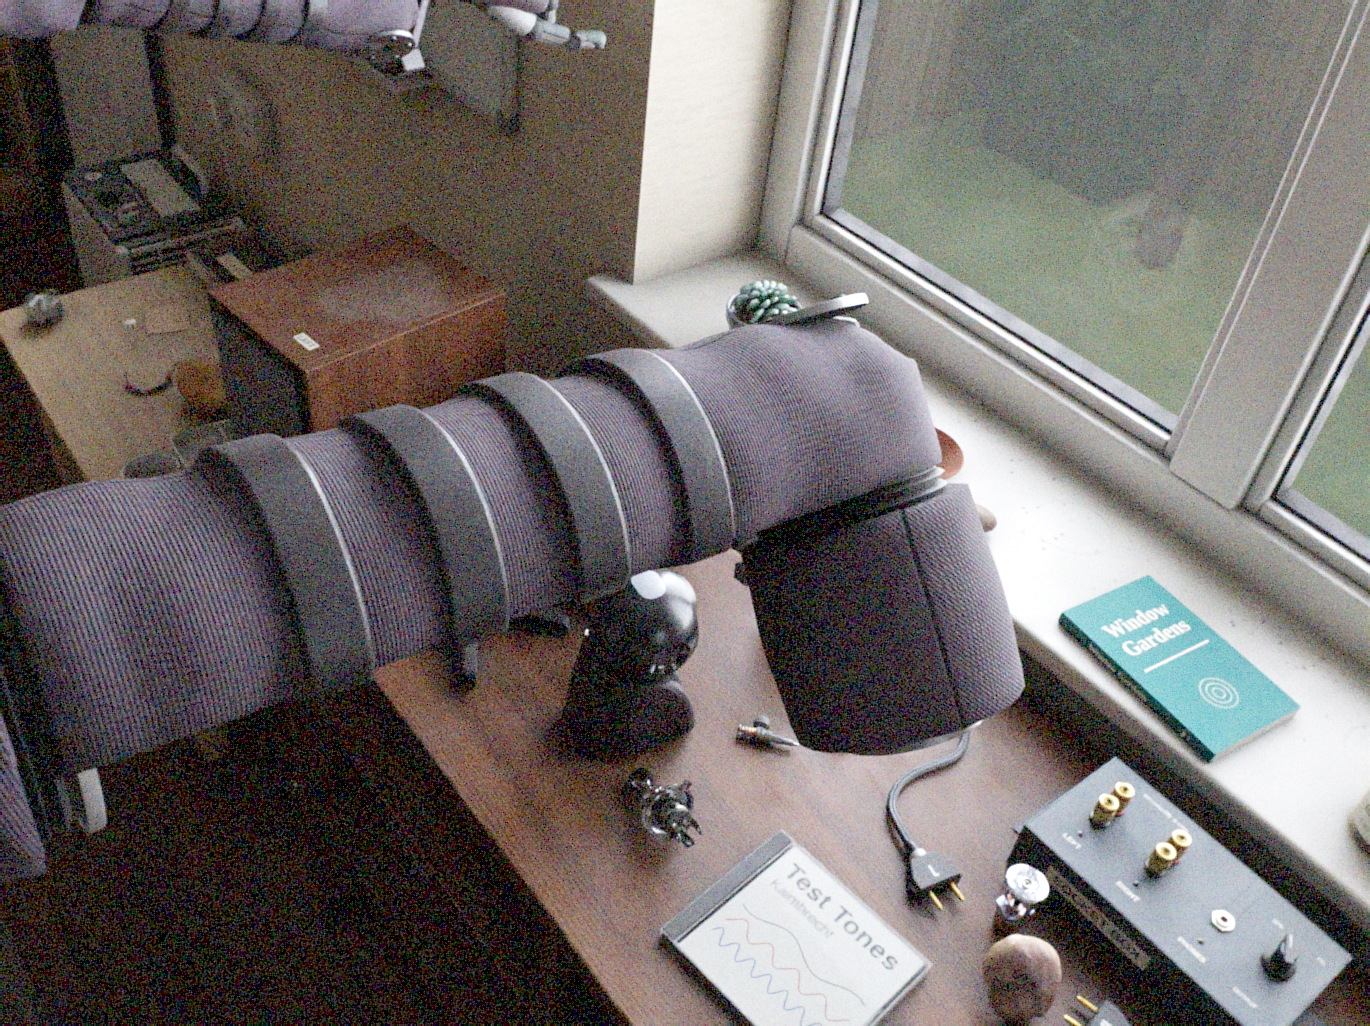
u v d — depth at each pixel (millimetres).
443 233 1722
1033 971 821
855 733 366
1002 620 372
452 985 1302
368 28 945
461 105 1552
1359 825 885
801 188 1385
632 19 1218
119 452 1738
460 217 1664
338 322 1300
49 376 1854
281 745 1997
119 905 1766
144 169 2317
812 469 344
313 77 1887
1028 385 1216
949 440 1182
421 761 1219
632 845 911
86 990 1667
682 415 323
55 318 1951
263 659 263
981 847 936
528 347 1641
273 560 265
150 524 261
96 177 2268
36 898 1761
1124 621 1029
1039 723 1033
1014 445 1220
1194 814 1003
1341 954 837
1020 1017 824
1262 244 989
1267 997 810
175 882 1801
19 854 244
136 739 251
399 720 992
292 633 266
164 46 2412
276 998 1685
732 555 1155
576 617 1078
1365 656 1026
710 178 1364
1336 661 1032
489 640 1050
